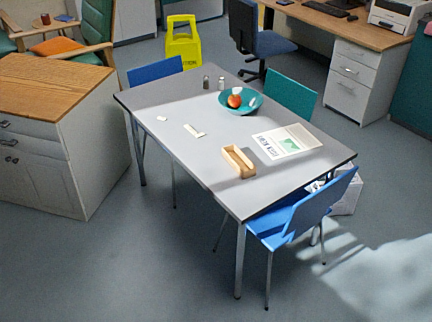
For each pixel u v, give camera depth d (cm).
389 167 285.7
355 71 305.0
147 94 223.5
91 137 227.9
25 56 249.5
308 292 206.0
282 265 218.9
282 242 176.1
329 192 162.5
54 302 200.3
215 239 232.7
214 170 172.5
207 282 210.1
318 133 195.1
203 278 212.0
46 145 206.5
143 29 450.4
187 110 210.6
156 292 205.2
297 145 186.6
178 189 265.7
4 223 241.0
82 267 216.7
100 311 196.7
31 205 249.1
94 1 306.8
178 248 227.3
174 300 201.7
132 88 228.8
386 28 303.2
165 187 267.1
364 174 279.4
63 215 245.1
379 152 299.4
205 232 236.8
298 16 325.8
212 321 193.1
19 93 212.8
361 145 306.1
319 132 195.8
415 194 264.1
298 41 433.8
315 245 229.9
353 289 207.7
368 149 302.2
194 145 186.5
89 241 230.8
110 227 239.2
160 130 195.9
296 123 201.1
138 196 260.1
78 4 391.4
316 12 332.6
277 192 162.0
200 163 176.1
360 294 205.4
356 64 301.7
